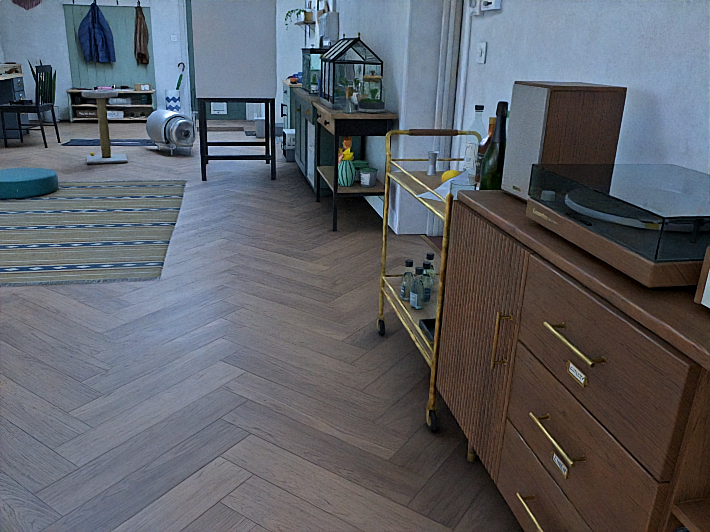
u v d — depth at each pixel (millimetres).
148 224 4040
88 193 4799
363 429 1961
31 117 8992
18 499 1610
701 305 936
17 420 1944
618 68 1686
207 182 5314
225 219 4225
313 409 2061
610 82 1725
